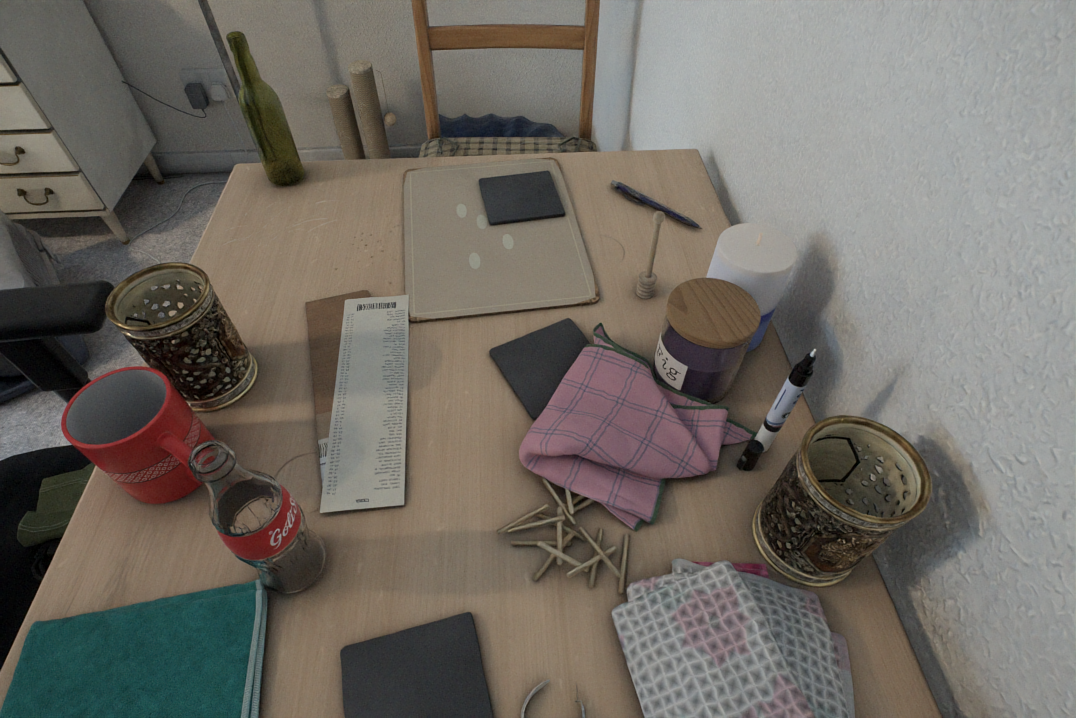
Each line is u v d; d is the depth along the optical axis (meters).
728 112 0.807
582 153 0.865
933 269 0.433
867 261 0.511
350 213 0.776
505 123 1.923
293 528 0.410
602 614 0.456
